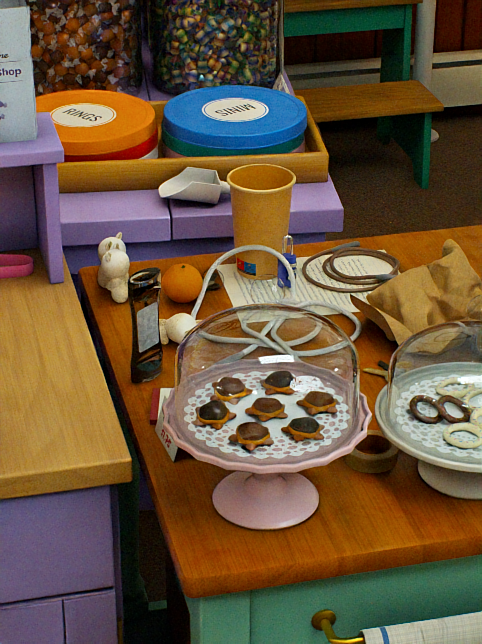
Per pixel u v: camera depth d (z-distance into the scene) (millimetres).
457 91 4599
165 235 2165
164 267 2081
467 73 4579
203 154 2253
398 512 1584
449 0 4536
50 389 1721
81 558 1657
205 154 2251
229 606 1538
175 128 2270
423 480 1635
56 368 1762
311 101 4117
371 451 1684
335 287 2015
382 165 4364
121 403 1789
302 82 4469
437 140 4531
